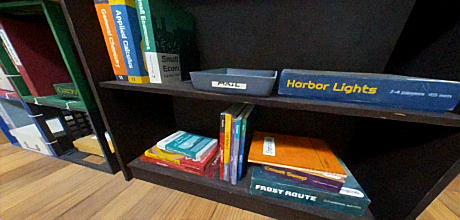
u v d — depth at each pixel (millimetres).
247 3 477
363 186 447
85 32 364
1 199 472
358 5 409
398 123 364
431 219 466
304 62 500
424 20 344
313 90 296
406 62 373
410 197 304
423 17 348
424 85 242
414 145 315
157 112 636
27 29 491
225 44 546
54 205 460
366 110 257
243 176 503
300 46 485
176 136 627
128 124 516
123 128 501
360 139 503
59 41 383
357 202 370
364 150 472
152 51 398
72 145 705
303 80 294
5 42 469
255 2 470
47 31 534
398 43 411
